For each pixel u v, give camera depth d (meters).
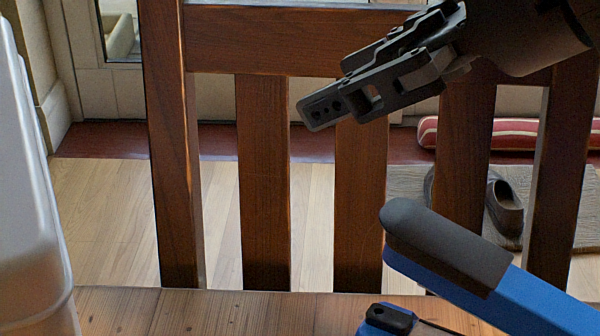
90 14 2.338
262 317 0.762
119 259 2.005
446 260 0.544
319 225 2.094
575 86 0.763
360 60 0.569
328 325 0.752
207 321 0.759
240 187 0.868
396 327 0.614
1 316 0.333
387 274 1.939
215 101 2.460
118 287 0.799
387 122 0.816
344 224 0.871
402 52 0.491
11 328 0.334
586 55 0.750
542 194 0.812
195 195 0.877
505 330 0.551
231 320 0.760
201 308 0.773
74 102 2.490
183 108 0.823
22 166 0.377
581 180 0.802
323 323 0.754
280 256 0.898
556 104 0.772
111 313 0.771
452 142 0.816
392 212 0.566
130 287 0.799
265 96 0.821
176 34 0.791
